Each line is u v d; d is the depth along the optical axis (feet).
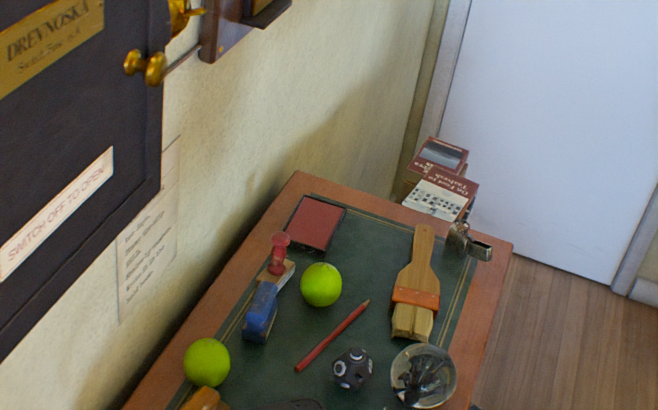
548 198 8.242
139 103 1.726
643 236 8.006
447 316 3.456
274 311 3.232
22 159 1.354
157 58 1.590
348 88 5.102
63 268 1.608
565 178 8.046
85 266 1.721
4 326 1.452
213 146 3.126
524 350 7.610
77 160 1.545
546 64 7.476
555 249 8.540
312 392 3.019
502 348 7.593
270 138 3.826
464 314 3.483
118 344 2.824
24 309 1.501
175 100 2.641
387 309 3.439
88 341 2.569
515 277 8.464
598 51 7.215
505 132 8.021
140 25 1.611
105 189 1.701
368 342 3.269
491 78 7.763
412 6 6.387
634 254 8.157
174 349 3.088
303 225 3.750
